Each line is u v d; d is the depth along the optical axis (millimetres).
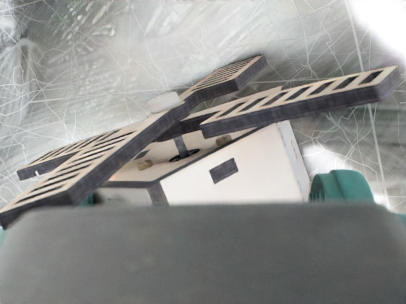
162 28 186
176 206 51
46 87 202
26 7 191
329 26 176
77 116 205
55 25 192
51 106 205
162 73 193
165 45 189
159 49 190
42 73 200
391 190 195
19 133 212
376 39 174
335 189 129
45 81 201
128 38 190
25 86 203
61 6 189
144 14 185
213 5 180
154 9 184
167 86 195
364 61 178
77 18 190
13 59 200
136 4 184
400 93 180
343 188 128
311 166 197
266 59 185
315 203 51
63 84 201
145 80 195
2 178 221
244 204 51
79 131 207
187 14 183
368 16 172
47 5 189
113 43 191
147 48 190
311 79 184
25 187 220
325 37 178
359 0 170
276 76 186
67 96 202
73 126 207
